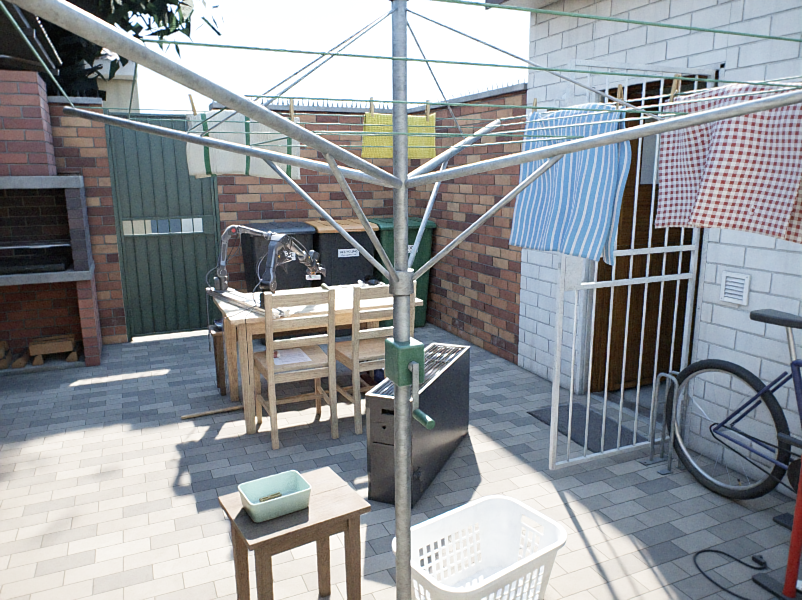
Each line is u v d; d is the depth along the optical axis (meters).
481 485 3.077
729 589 2.305
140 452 3.469
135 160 5.482
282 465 3.302
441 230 5.930
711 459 3.335
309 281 5.608
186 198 5.713
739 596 2.257
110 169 5.392
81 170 5.309
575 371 4.298
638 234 4.165
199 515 2.827
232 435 3.683
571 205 1.894
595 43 3.829
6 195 5.032
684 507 2.864
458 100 5.352
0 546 2.606
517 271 4.829
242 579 2.085
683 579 2.363
